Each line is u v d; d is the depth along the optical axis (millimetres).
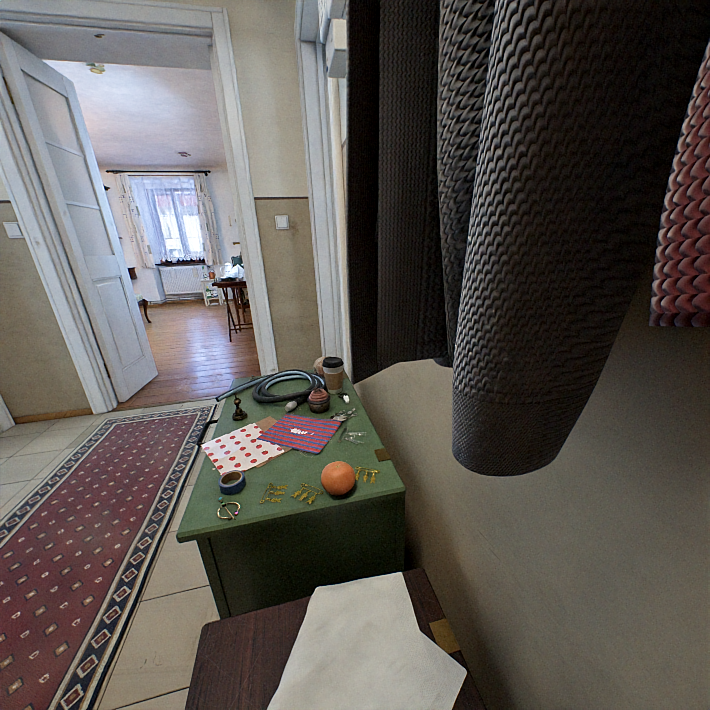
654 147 125
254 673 418
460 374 167
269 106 1765
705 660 193
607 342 167
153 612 921
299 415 858
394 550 648
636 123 117
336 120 969
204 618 900
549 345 149
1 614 927
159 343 3701
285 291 2123
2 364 1898
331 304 2109
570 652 300
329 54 779
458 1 144
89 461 1605
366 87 185
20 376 1941
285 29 1670
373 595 502
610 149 117
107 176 5492
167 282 6421
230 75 1668
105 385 2103
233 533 543
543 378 157
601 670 268
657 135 124
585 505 264
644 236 144
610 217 130
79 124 2024
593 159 118
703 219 70
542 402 164
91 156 2112
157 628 882
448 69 155
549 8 101
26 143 1705
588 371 168
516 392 159
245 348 3367
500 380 156
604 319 155
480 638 475
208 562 552
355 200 202
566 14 101
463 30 146
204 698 396
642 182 129
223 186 5921
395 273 214
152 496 1354
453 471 497
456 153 163
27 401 1998
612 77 108
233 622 476
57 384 2003
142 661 811
